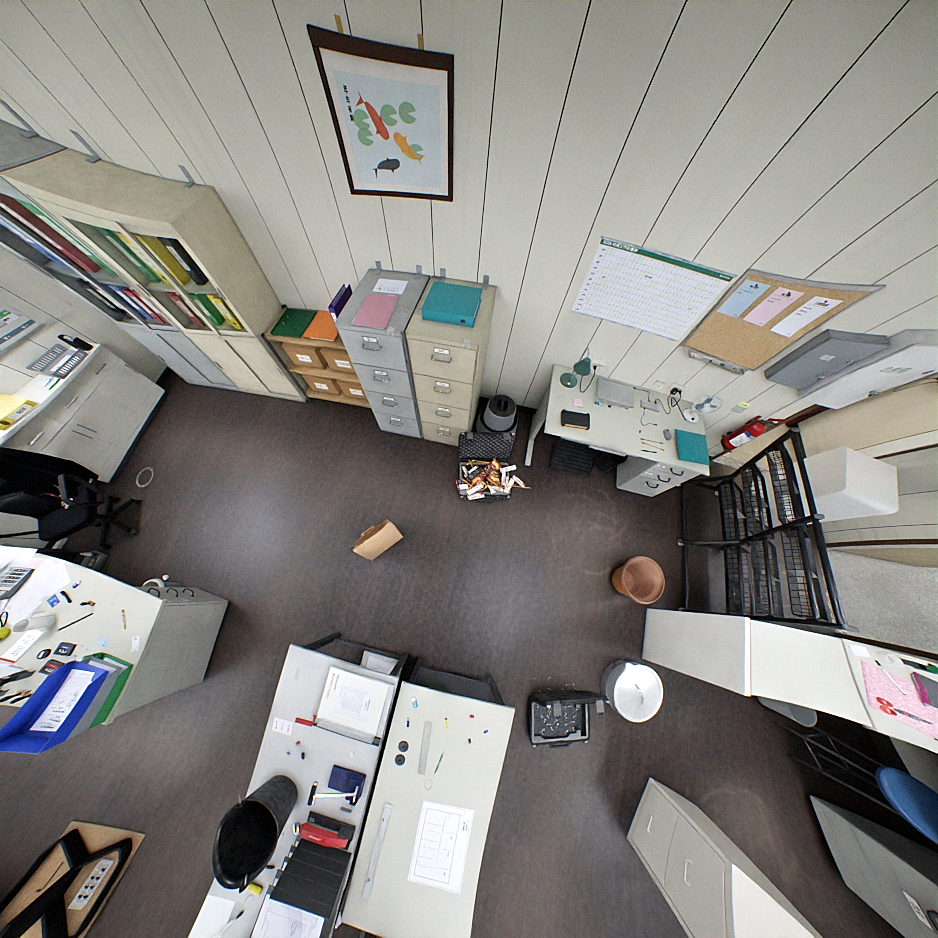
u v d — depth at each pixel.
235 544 2.472
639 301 1.562
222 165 1.291
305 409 2.937
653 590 2.161
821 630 2.273
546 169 1.083
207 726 1.976
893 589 2.410
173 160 1.325
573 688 2.153
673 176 0.997
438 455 2.784
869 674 1.323
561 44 0.819
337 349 2.227
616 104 0.882
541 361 2.270
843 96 0.843
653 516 2.624
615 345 1.924
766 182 0.964
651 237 1.220
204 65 1.044
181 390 3.035
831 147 0.902
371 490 2.661
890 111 0.863
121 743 1.913
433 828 1.271
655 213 1.123
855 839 1.714
